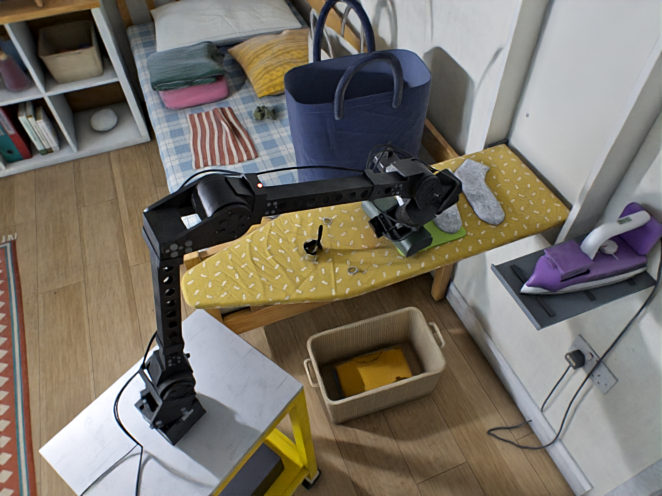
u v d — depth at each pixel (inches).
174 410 37.20
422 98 56.58
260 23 95.42
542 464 65.35
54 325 80.55
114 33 106.76
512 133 52.99
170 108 83.55
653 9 34.61
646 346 45.12
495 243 44.75
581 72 41.98
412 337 74.92
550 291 40.01
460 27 56.86
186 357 37.22
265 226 46.65
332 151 57.90
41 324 80.74
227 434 40.02
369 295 82.67
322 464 65.96
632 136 37.71
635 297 44.54
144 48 97.70
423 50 66.12
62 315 81.72
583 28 40.48
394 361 72.58
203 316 47.08
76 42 102.15
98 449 39.57
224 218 26.78
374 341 73.90
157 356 35.48
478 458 65.98
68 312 82.05
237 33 94.62
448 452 66.54
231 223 27.32
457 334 77.67
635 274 42.16
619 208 43.15
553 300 40.72
